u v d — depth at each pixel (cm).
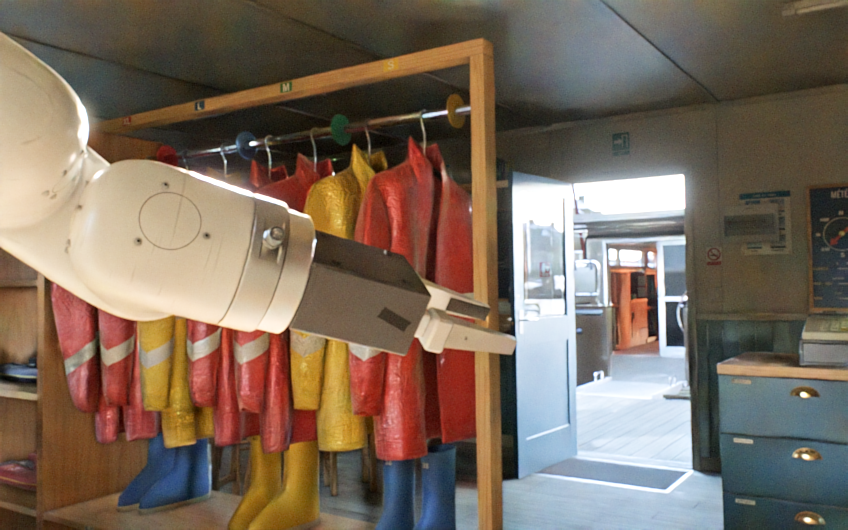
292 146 644.1
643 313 1519.3
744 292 492.1
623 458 539.9
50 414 262.8
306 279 41.6
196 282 39.2
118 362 230.6
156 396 220.3
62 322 243.6
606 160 545.8
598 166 549.0
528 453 494.9
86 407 243.0
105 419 249.4
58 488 264.3
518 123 565.0
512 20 342.7
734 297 495.4
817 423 288.7
